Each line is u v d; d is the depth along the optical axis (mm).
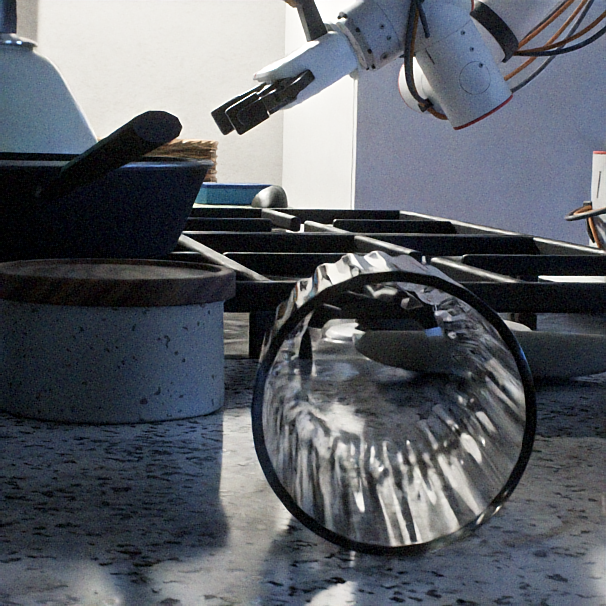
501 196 2541
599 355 621
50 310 532
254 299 723
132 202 791
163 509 416
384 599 340
